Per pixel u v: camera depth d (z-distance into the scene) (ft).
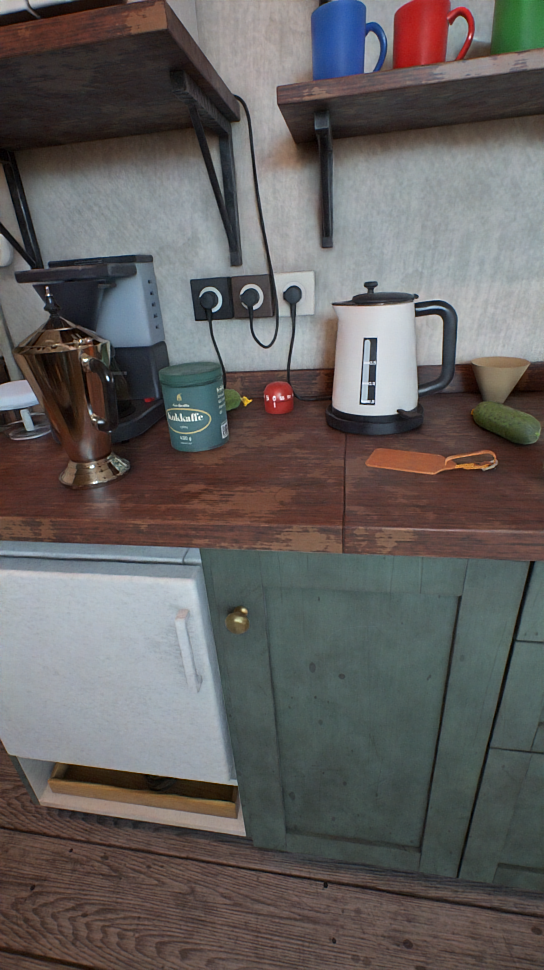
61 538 1.955
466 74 1.899
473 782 2.355
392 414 2.521
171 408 2.431
